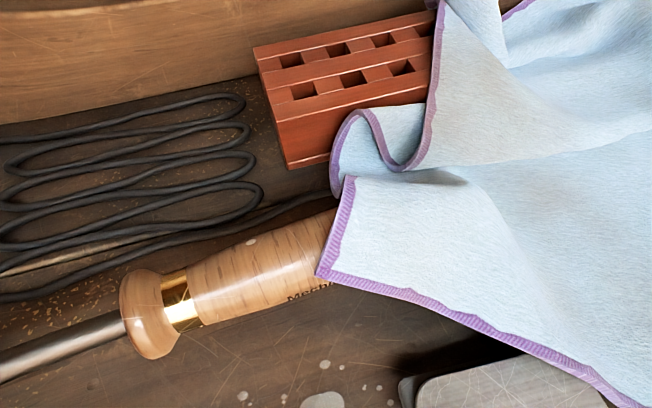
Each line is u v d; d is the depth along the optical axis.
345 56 0.257
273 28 0.294
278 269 0.149
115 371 0.194
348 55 0.257
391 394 0.182
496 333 0.159
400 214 0.155
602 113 0.259
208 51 0.293
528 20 0.339
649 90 0.266
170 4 0.261
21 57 0.264
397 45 0.261
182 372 0.192
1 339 0.206
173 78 0.302
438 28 0.252
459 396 0.163
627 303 0.198
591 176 0.243
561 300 0.197
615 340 0.189
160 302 0.145
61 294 0.218
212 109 0.301
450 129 0.227
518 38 0.324
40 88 0.281
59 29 0.256
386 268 0.155
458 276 0.165
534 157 0.242
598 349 0.184
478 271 0.165
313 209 0.243
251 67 0.314
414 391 0.170
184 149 0.278
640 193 0.235
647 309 0.197
